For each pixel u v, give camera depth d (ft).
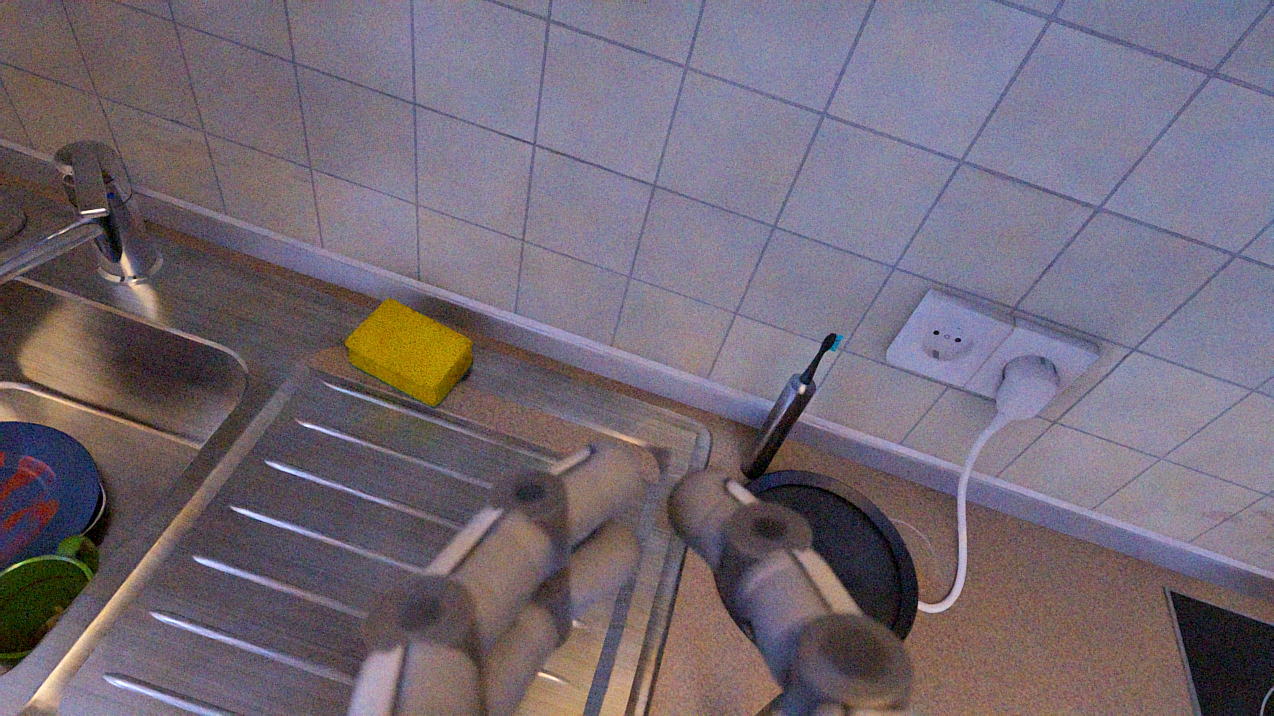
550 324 2.367
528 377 2.343
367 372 2.199
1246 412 1.955
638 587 1.971
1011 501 2.401
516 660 0.396
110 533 2.304
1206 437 2.047
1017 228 1.739
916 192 1.736
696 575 2.039
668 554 2.050
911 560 2.137
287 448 2.029
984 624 2.140
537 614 0.419
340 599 1.804
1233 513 2.230
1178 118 1.484
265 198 2.274
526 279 2.250
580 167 1.914
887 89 1.583
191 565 1.779
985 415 2.190
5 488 2.302
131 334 2.223
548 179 1.965
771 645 0.383
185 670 1.635
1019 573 2.283
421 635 0.322
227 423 2.014
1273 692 2.188
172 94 2.070
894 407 2.258
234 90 2.008
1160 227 1.653
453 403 2.227
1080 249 1.738
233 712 1.599
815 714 0.330
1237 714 2.113
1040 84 1.502
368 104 1.934
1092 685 2.089
